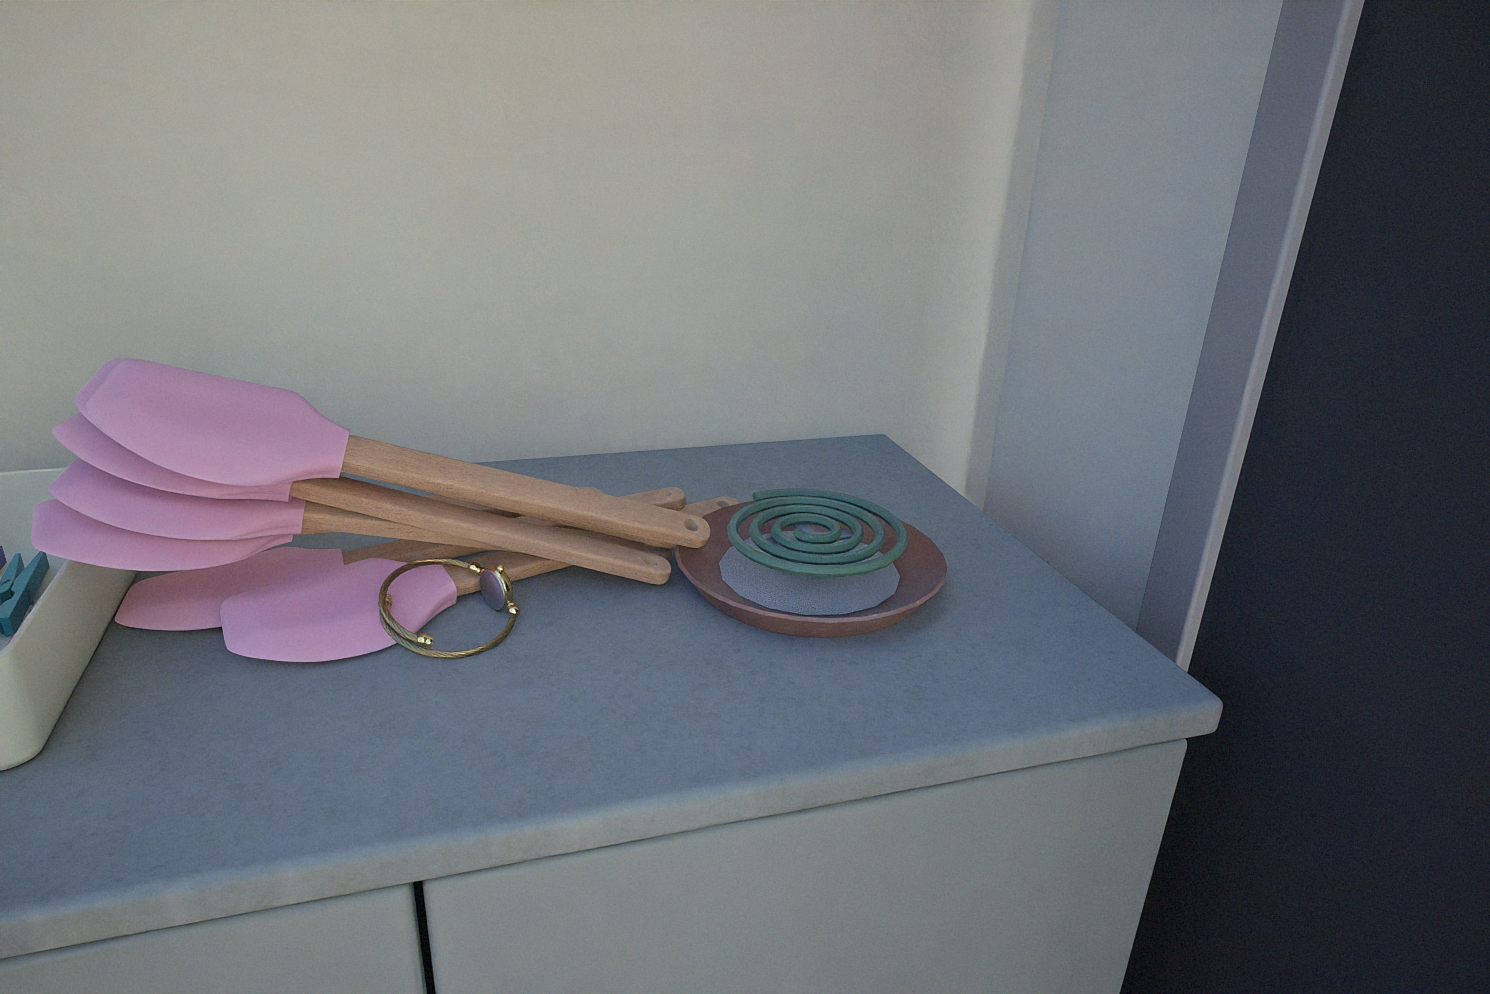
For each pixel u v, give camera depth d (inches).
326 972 14.24
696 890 15.78
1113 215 25.40
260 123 22.29
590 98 24.15
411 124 23.21
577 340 26.44
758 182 26.20
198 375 17.69
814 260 27.55
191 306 23.35
